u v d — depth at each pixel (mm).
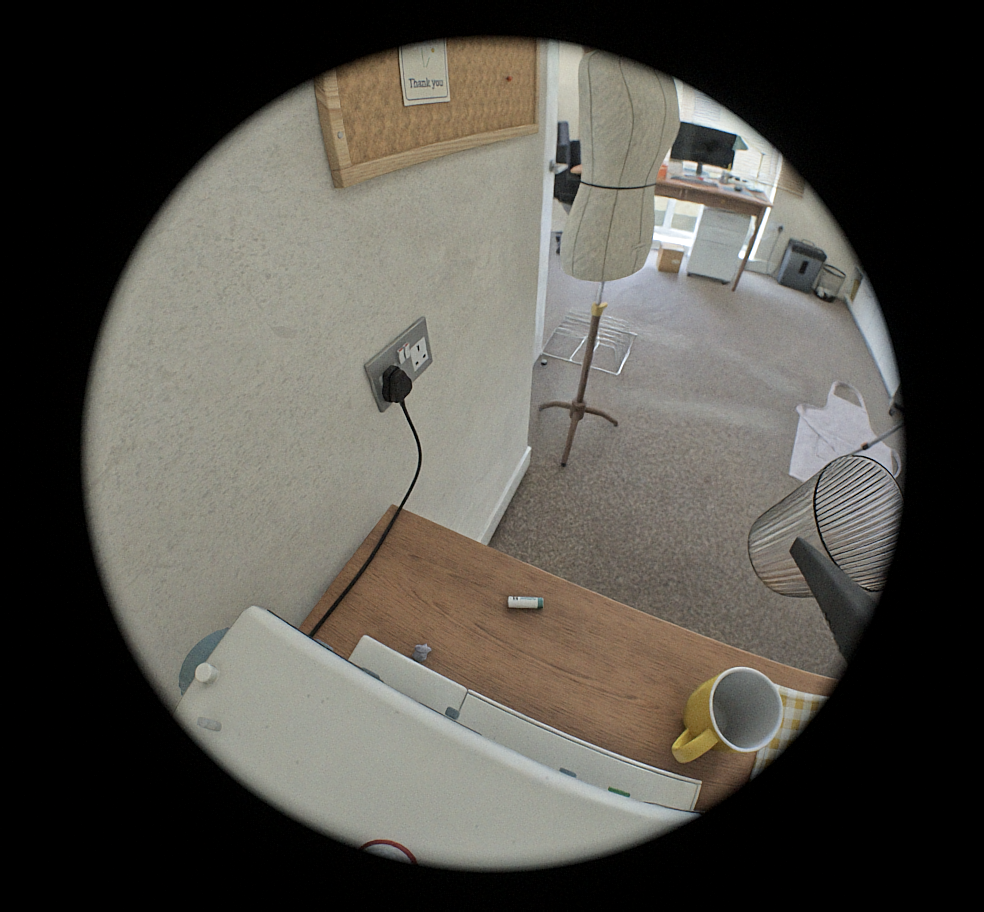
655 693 423
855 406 1861
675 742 346
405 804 150
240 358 322
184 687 207
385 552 564
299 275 350
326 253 370
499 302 823
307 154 303
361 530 603
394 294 494
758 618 1154
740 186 2386
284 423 394
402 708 181
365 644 399
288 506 437
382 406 538
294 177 302
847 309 2730
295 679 188
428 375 644
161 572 300
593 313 1291
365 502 589
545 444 1721
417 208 473
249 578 408
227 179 247
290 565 469
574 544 1376
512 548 1372
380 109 342
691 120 2509
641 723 402
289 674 190
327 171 331
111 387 222
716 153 2479
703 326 2424
